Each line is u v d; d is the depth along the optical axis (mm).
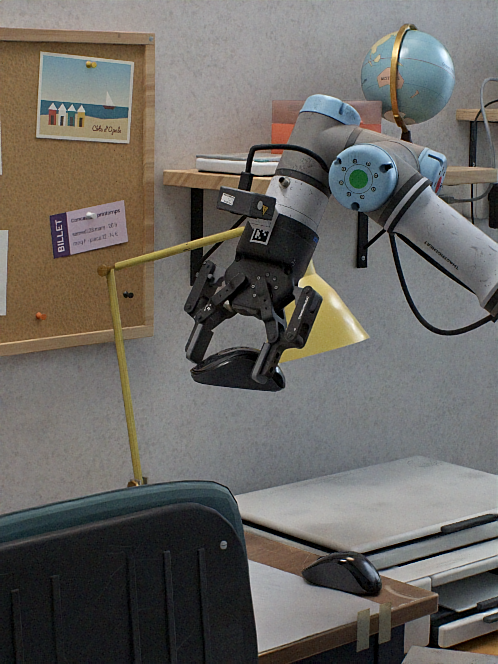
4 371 1926
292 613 1666
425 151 1548
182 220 2095
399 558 1951
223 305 1573
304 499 2105
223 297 1562
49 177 1919
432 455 2532
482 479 2223
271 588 1748
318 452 2342
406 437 2480
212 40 2091
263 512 2039
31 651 1252
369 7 2294
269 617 1652
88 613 1291
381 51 2171
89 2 1942
